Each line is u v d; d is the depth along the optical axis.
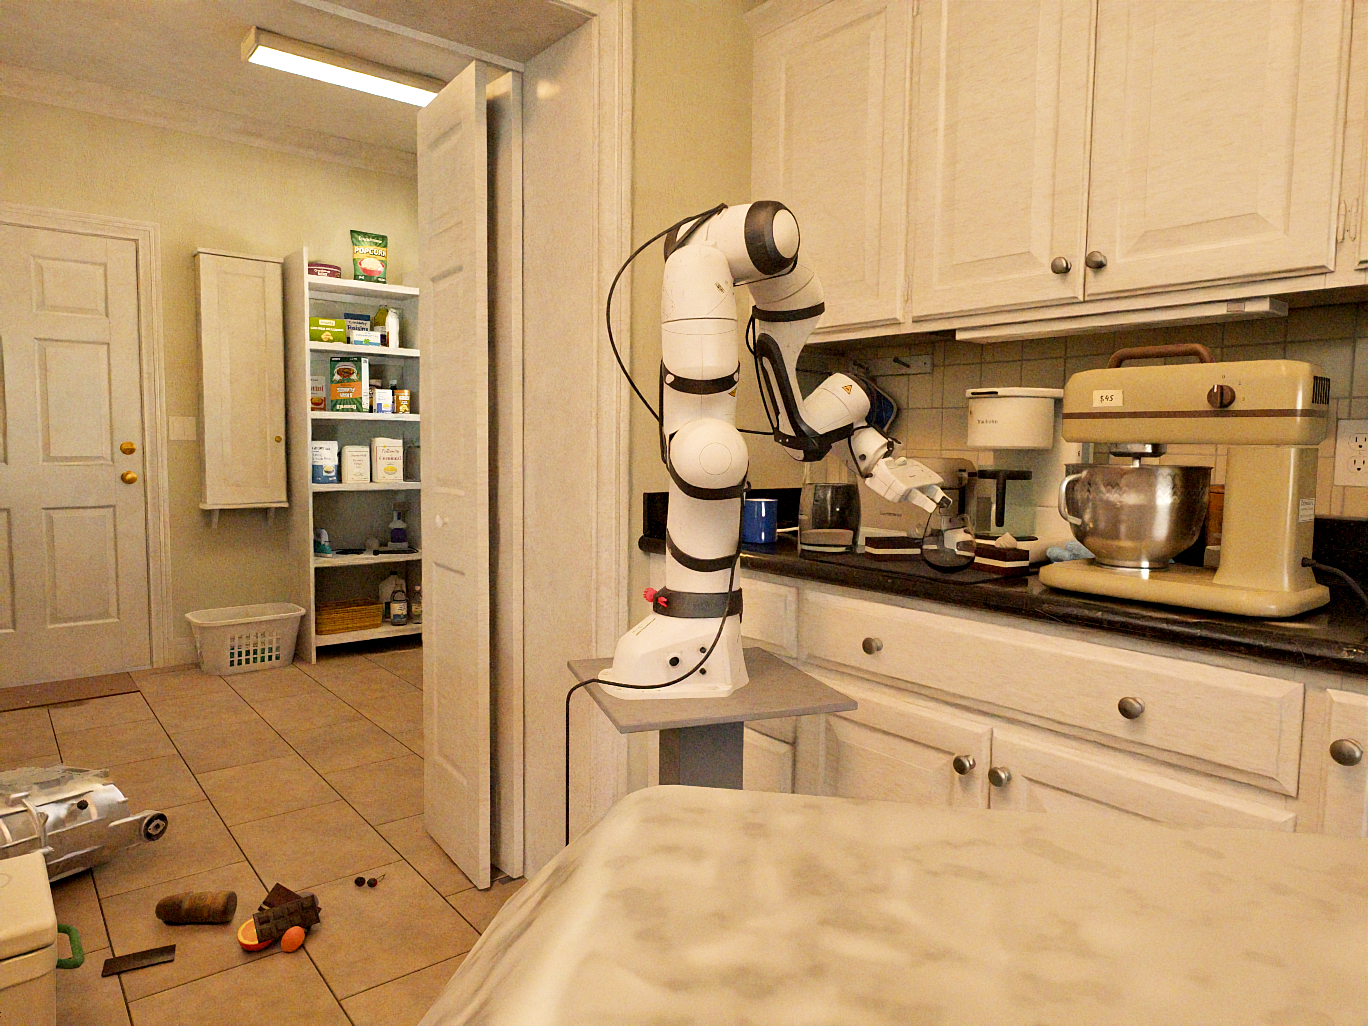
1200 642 1.115
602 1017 0.249
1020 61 1.612
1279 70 1.300
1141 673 1.187
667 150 2.034
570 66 1.958
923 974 0.271
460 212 2.156
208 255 4.197
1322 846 0.362
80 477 4.043
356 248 4.486
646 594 1.303
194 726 3.423
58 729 3.368
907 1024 0.247
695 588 1.249
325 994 1.788
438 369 2.311
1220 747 1.114
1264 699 1.073
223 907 2.020
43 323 3.918
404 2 1.826
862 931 0.294
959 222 1.724
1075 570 1.310
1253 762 1.085
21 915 1.411
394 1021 1.708
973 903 0.313
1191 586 1.182
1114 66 1.481
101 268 4.046
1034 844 0.360
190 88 3.965
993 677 1.361
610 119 1.915
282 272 4.526
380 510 4.931
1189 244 1.407
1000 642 1.349
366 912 2.099
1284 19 1.293
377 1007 1.749
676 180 2.056
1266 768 1.075
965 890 0.322
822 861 0.343
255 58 3.487
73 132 3.939
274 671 4.239
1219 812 1.118
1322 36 1.254
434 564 2.399
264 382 4.398
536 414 2.137
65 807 2.166
